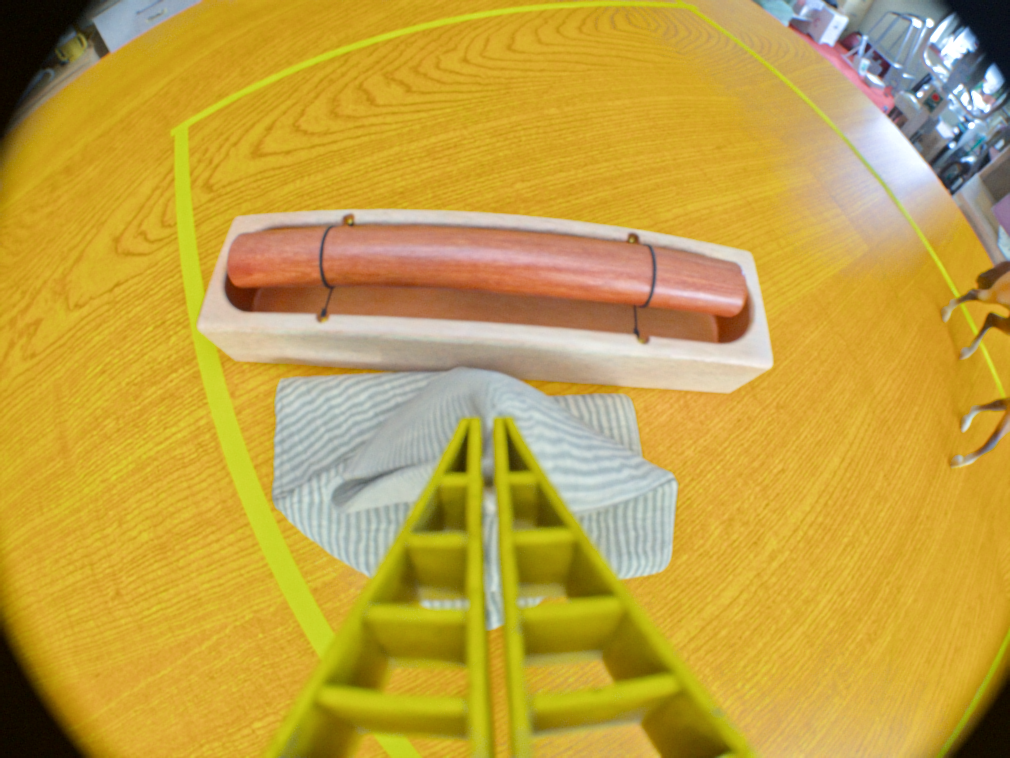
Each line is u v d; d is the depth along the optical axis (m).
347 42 0.300
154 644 0.150
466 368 0.186
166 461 0.184
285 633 0.167
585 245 0.166
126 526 0.169
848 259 0.270
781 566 0.197
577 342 0.174
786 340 0.238
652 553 0.181
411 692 0.165
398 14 0.322
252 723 0.147
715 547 0.198
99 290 0.208
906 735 0.156
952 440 0.234
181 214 0.230
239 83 0.279
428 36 0.306
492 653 0.175
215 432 0.192
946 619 0.187
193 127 0.259
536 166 0.259
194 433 0.191
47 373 0.185
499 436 0.088
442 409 0.118
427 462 0.108
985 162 0.975
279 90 0.274
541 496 0.078
